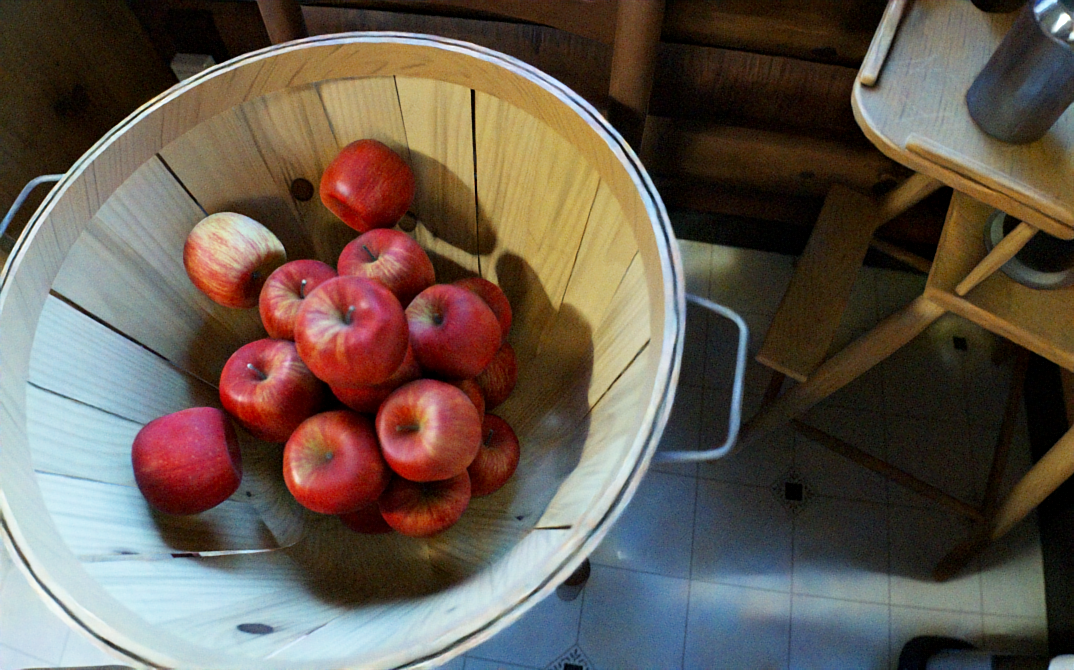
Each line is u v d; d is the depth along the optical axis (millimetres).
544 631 982
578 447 581
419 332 487
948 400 1157
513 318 701
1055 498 1022
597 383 548
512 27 923
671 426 1129
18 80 740
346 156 524
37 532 331
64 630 953
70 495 383
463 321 482
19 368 385
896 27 495
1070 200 433
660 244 406
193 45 975
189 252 492
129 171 460
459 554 599
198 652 314
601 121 450
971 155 448
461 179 587
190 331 558
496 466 567
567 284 590
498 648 970
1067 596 945
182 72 986
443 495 499
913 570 1025
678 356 373
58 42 792
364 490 444
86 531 373
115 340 479
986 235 636
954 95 475
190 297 553
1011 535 1048
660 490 1080
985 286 617
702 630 985
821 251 926
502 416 660
